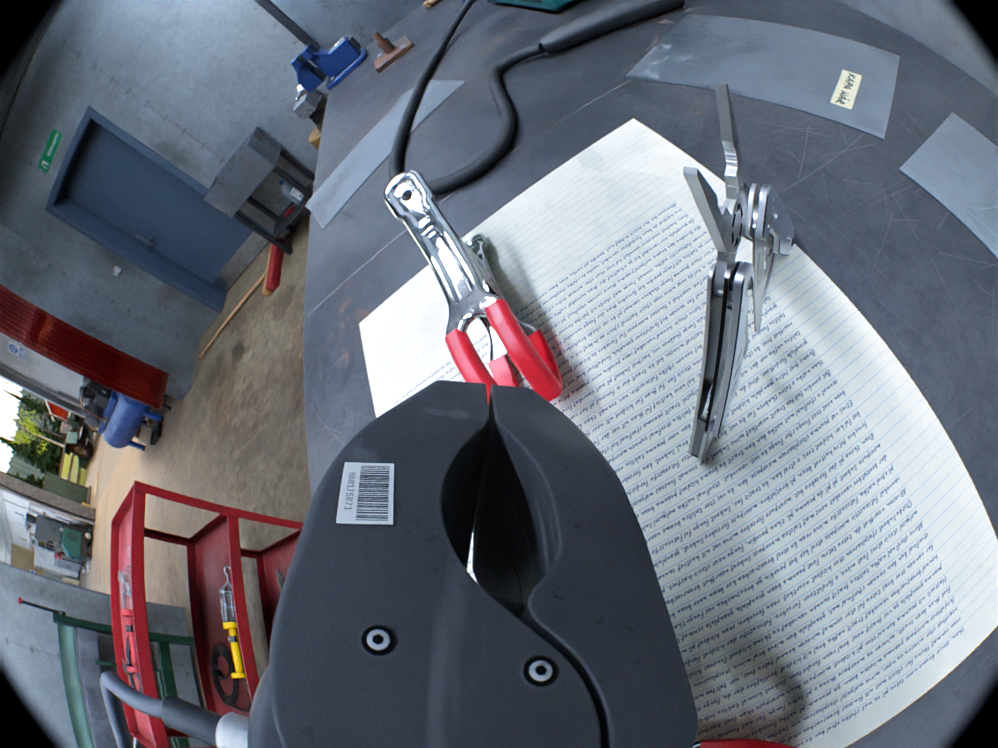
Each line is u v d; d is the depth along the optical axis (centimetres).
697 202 9.6
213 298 331.8
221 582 111.2
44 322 195.6
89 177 196.8
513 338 20.6
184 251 296.0
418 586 6.0
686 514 18.3
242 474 212.9
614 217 26.9
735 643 14.5
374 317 36.5
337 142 65.4
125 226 248.1
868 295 16.4
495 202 33.9
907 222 15.7
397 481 7.8
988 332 11.3
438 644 5.2
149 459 351.2
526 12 51.4
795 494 15.8
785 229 16.4
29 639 87.6
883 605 11.3
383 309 36.2
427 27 75.8
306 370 39.7
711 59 27.7
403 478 7.9
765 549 15.6
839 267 17.8
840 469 14.9
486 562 12.8
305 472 179.7
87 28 99.6
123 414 319.1
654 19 34.4
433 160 42.6
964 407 11.6
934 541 10.8
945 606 9.1
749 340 19.5
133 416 326.3
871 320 16.0
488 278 26.1
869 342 15.8
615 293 24.8
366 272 40.3
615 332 23.9
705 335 14.1
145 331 293.5
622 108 30.8
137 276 271.9
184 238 286.8
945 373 12.8
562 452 9.5
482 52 50.9
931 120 15.1
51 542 457.6
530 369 20.9
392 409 10.5
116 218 237.8
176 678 170.3
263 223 292.2
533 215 30.9
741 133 23.9
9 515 429.1
